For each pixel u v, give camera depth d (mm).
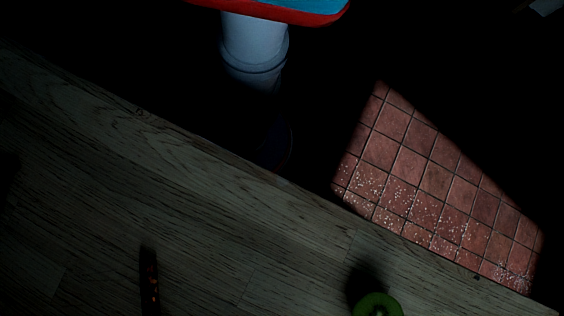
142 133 295
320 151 1274
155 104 1198
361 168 1290
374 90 1362
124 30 1227
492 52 1523
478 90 1461
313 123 1290
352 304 300
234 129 709
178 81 1227
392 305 273
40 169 274
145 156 292
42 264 260
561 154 1496
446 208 1323
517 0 1637
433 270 319
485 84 1475
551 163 1472
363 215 1258
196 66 1250
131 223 280
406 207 1294
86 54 1185
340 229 311
